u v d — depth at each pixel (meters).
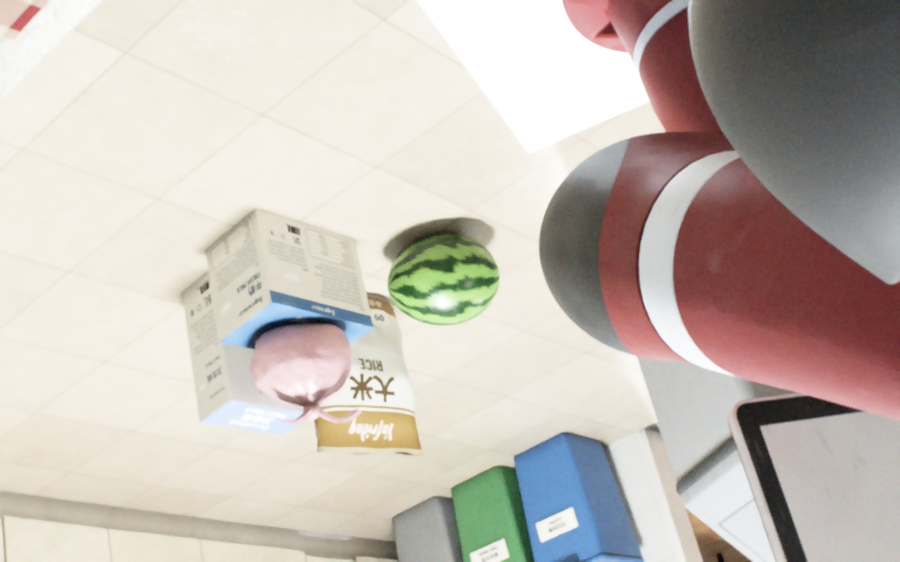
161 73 1.921
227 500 3.721
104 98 1.940
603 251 0.581
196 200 2.260
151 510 3.650
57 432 3.010
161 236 2.339
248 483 3.632
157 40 1.851
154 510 3.656
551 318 3.092
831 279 0.426
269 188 2.283
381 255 2.607
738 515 2.441
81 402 2.892
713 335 0.503
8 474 3.171
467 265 2.485
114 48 1.842
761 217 0.468
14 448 3.035
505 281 2.850
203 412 2.401
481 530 3.966
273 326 2.318
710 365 0.539
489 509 3.969
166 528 3.669
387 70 2.055
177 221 2.307
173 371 2.860
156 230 2.316
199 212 2.298
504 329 3.084
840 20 0.197
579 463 3.832
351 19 1.918
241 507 3.807
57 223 2.215
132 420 3.049
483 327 3.045
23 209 2.151
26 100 1.896
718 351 0.509
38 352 2.626
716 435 2.408
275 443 3.401
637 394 3.733
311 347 2.285
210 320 2.449
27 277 2.351
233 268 2.340
